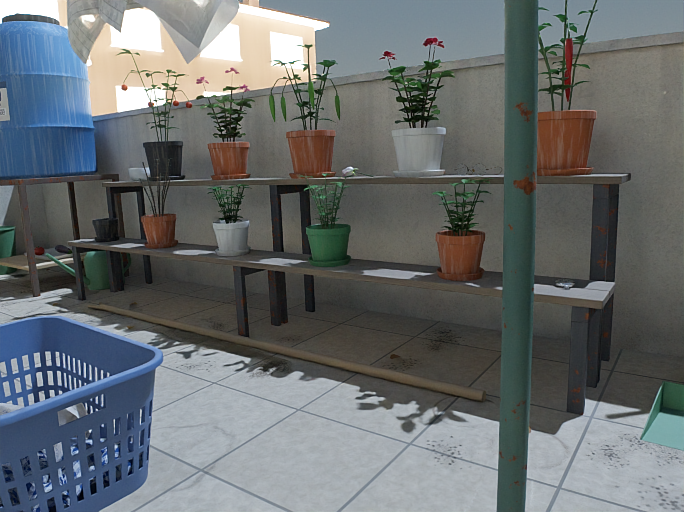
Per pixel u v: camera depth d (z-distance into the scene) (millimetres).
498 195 1860
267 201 2504
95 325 2188
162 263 3068
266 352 1810
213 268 2810
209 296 2611
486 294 1374
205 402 1441
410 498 997
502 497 747
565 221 1743
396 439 1214
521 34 629
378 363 1675
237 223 1976
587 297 1242
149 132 2940
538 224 1796
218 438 1247
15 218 3642
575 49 1618
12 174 2730
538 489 1003
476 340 1846
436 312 2081
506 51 648
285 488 1044
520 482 734
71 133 2829
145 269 2937
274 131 2408
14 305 2563
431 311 2093
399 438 1218
